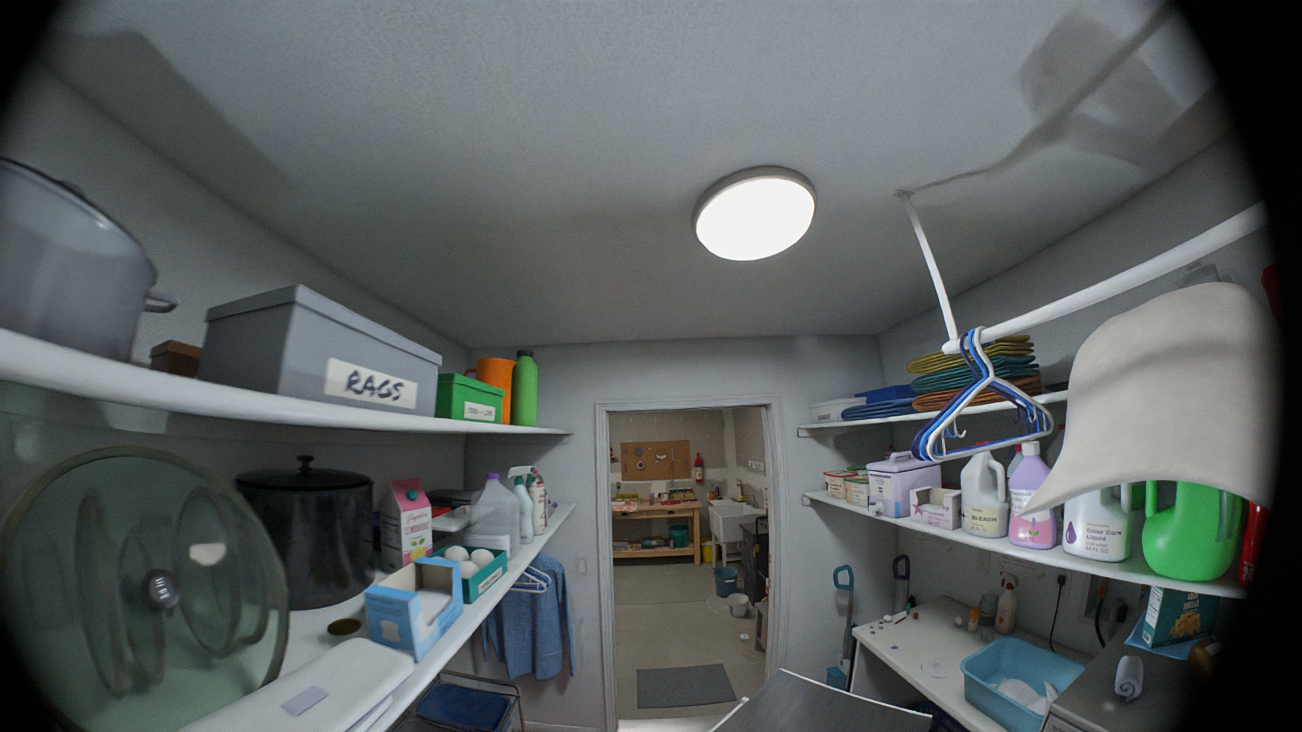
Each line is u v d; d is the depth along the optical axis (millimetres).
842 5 226
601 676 1340
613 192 638
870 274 955
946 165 438
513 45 317
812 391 1619
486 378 907
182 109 187
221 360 231
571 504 1529
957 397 423
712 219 654
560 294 1135
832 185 575
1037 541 349
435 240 754
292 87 271
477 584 568
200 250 378
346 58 267
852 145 460
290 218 549
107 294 78
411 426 388
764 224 631
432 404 510
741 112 432
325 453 766
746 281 1056
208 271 407
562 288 1088
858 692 894
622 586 3341
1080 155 235
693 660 1934
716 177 590
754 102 410
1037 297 649
